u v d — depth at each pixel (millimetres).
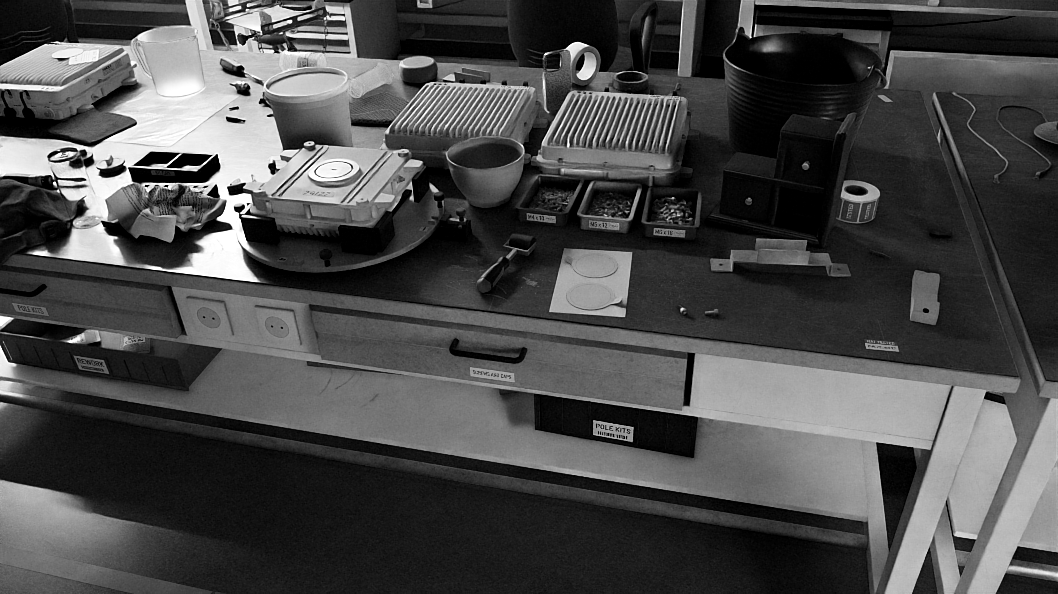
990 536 1501
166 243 1683
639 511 1984
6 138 2150
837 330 1382
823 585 1969
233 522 2180
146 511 2219
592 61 2326
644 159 1771
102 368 2354
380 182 1619
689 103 2195
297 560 2075
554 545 2090
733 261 1521
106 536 2153
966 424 1378
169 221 1660
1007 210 1689
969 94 2192
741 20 3711
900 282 1491
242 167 1961
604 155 1787
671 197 1746
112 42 5052
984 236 1641
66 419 2526
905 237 1615
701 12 4446
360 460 2132
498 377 1559
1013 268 1516
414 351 1579
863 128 2035
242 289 1569
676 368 1446
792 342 1360
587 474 2036
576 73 2403
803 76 1967
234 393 2312
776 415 1471
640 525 2133
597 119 1877
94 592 2013
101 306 1729
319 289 1529
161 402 2291
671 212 1693
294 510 2208
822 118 1722
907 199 1738
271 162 1936
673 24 4536
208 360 2408
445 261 1595
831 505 1924
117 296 1692
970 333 1365
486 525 2148
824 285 1490
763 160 1647
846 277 1509
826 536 1887
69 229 1743
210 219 1734
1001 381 1283
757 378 1436
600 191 1772
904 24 4269
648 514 2161
